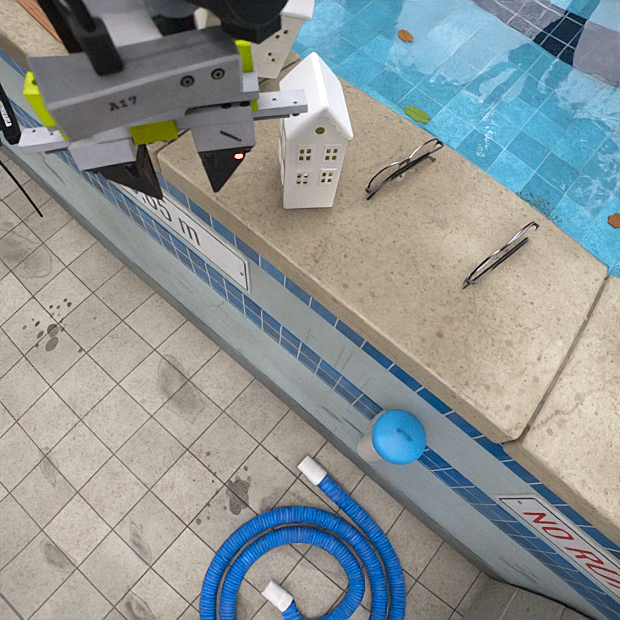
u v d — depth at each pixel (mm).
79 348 1248
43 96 160
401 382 565
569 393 439
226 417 1224
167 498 1128
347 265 465
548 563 702
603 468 413
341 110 374
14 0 557
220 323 1060
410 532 1165
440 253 484
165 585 1048
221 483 1158
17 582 1007
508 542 780
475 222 507
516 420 421
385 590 1068
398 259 475
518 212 522
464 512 829
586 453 417
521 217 519
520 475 519
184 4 178
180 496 1134
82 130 177
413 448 557
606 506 399
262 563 1097
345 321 481
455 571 1138
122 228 1020
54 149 262
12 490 1079
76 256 1355
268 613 1052
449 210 509
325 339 639
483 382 432
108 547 1063
